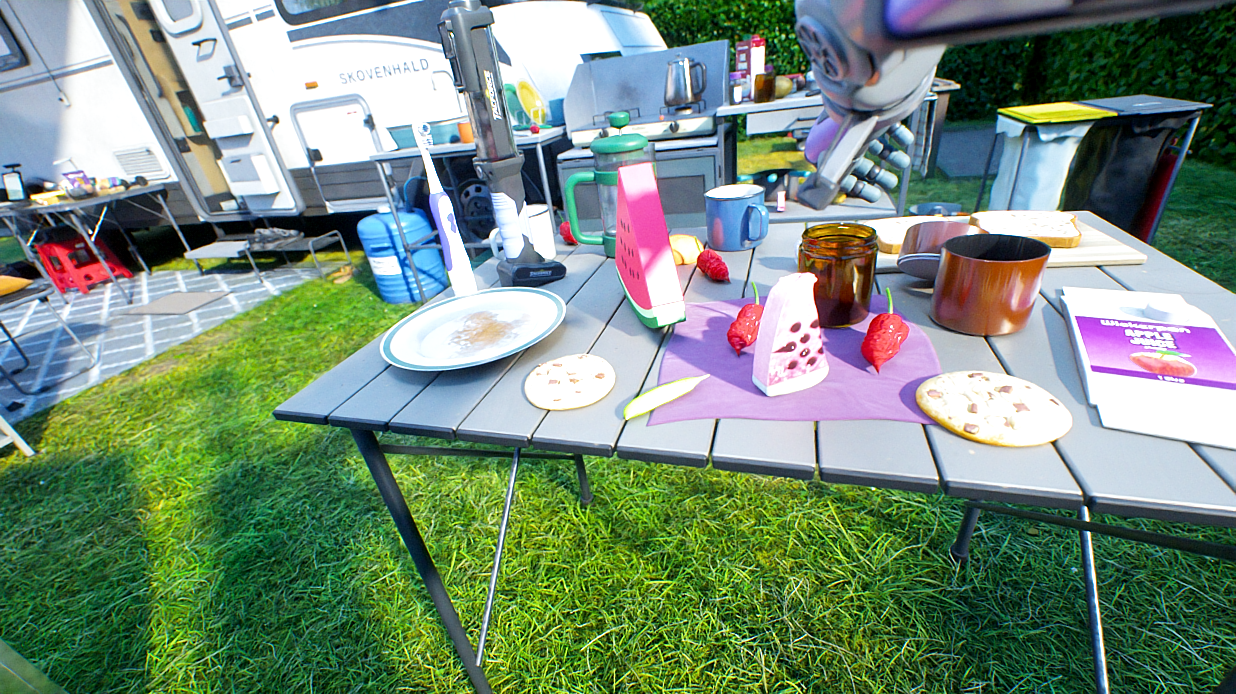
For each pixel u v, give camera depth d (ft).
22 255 19.233
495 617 3.465
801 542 3.663
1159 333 1.367
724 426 1.321
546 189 6.785
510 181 2.167
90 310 11.431
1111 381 1.233
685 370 1.581
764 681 2.854
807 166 14.841
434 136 7.173
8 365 9.007
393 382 1.768
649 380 1.562
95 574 4.273
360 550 4.136
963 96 16.532
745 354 1.619
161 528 4.704
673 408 1.414
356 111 9.505
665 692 2.909
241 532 4.522
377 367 1.887
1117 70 12.138
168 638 3.643
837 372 1.464
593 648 3.188
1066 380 1.301
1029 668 2.773
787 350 1.331
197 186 12.009
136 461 5.729
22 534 4.897
